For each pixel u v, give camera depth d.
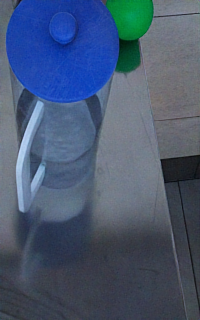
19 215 0.859
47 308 0.819
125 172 0.892
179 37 1.281
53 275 0.834
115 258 0.849
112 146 0.905
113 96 0.933
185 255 1.666
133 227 0.865
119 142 0.908
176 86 1.406
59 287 0.829
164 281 0.843
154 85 1.391
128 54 0.959
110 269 0.843
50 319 0.814
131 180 0.889
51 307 0.820
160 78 1.375
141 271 0.845
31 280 0.830
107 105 0.927
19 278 0.829
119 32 0.931
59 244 0.849
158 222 0.871
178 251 1.669
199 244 1.679
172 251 0.858
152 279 0.843
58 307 0.820
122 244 0.856
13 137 0.898
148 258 0.852
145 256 0.853
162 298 0.835
